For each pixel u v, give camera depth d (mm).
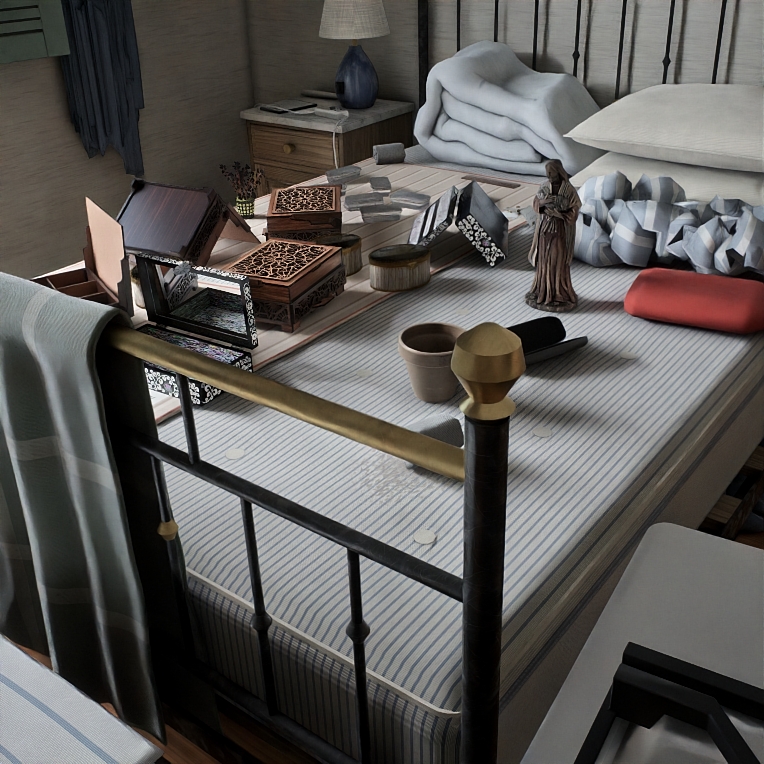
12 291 963
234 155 3447
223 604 1050
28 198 2810
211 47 3223
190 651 1065
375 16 2795
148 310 1582
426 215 2028
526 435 1314
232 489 859
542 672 987
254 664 1050
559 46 2622
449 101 2540
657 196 1904
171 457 907
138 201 1948
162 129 3147
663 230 1771
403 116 2992
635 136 2069
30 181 2801
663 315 1588
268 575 1054
